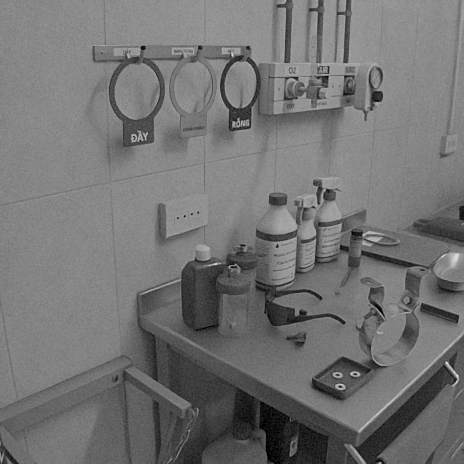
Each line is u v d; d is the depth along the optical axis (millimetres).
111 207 1063
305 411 887
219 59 1172
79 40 921
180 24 1072
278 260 1261
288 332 1110
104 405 1169
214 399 1455
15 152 887
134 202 1100
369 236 1615
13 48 838
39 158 923
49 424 1070
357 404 882
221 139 1238
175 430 1265
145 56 1025
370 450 1454
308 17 1357
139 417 1259
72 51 917
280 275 1277
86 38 929
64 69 915
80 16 909
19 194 912
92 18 927
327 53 1451
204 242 1280
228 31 1171
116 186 1058
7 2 809
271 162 1388
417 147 1998
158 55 1046
